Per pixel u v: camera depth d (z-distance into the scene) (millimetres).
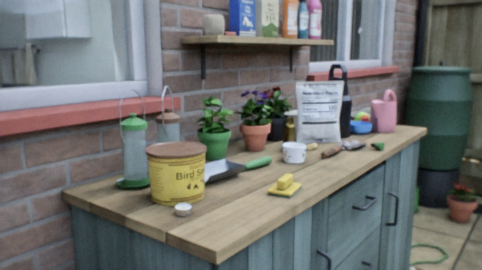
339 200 1245
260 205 973
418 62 3591
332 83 1622
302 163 1340
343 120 1709
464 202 3011
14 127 946
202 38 1326
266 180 1165
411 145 1839
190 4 1410
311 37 1900
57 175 1094
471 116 3537
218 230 838
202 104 1517
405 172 1810
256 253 902
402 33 3321
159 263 901
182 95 1431
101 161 1198
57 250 1119
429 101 3146
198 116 1507
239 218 898
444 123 3125
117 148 1238
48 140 1062
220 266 802
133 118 1100
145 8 1359
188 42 1368
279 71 1910
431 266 2399
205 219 894
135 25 1344
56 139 1079
